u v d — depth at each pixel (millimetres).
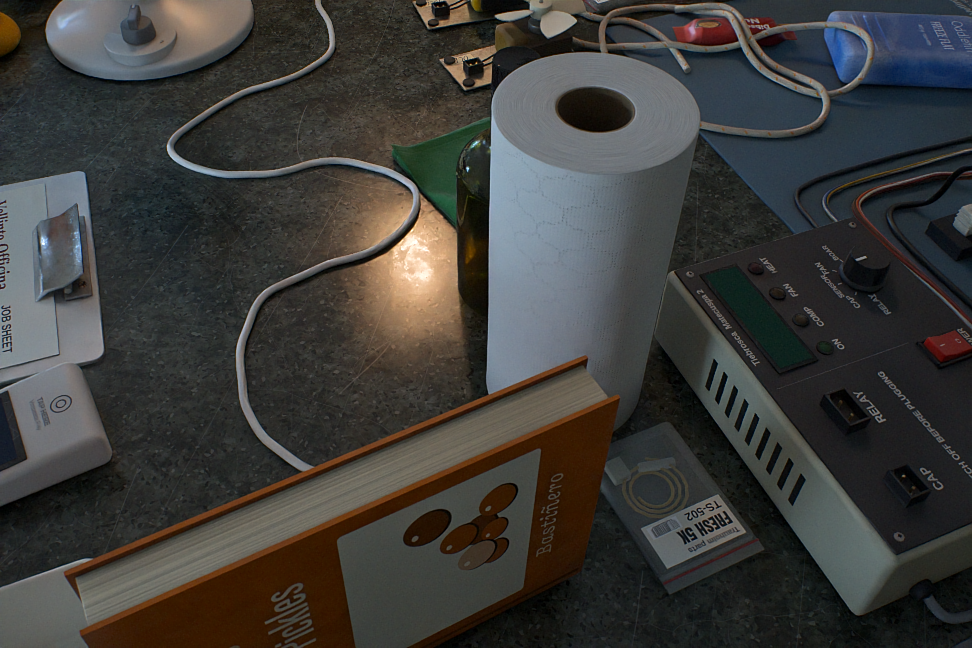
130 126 856
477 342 683
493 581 498
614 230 481
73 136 844
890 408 553
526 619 539
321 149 836
